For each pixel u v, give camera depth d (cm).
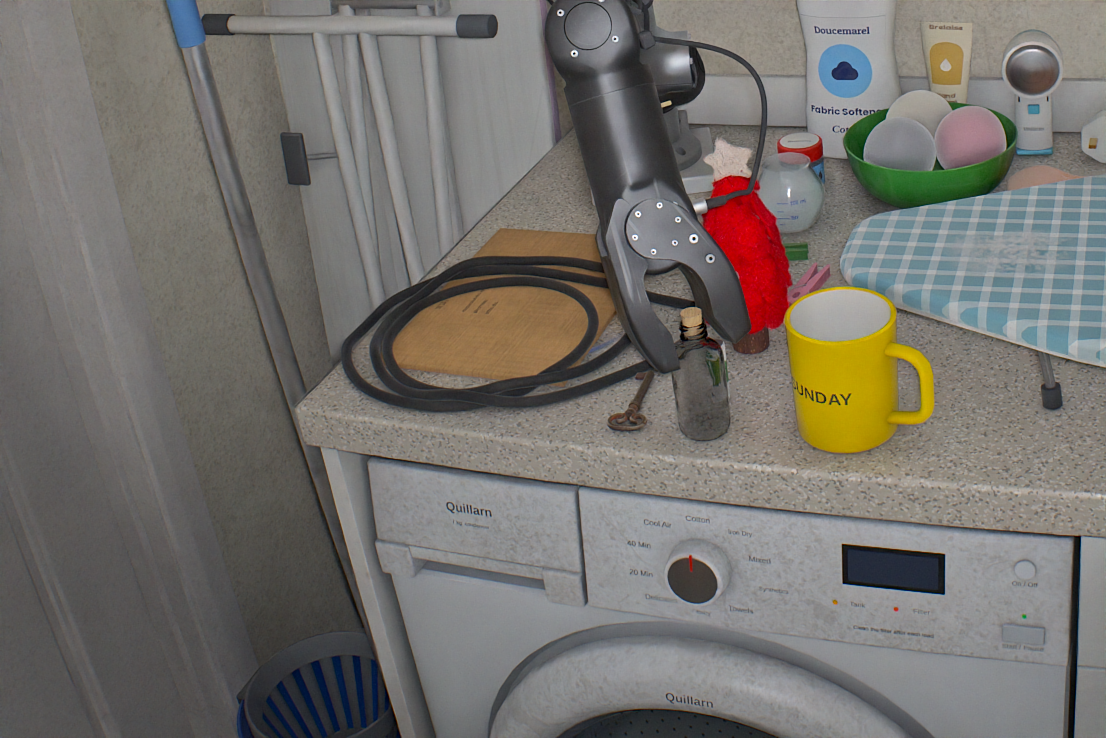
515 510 109.5
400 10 163.5
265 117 173.8
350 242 174.8
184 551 153.7
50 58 136.1
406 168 169.0
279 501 173.9
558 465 100.8
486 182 165.8
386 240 172.8
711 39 155.7
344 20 151.4
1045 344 92.4
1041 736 100.7
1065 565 95.3
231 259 166.4
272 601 171.1
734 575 103.9
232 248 166.7
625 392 106.2
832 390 93.8
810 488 94.4
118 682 150.9
